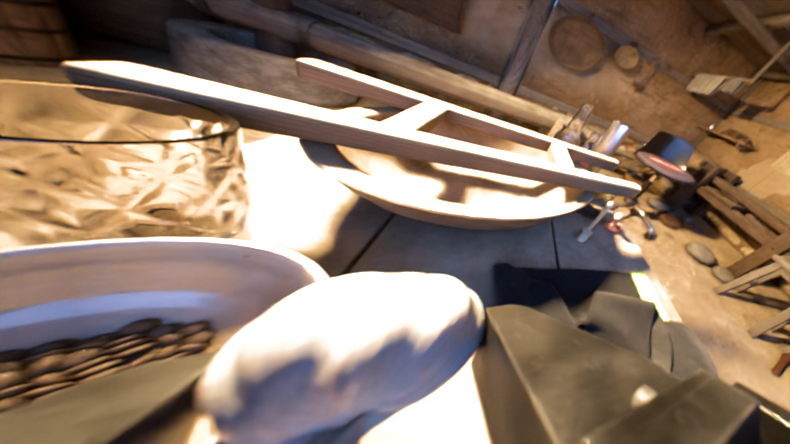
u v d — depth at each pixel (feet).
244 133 2.898
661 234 5.470
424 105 0.957
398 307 0.194
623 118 7.727
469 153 0.768
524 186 1.368
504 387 0.190
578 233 1.200
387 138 0.655
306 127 0.580
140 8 3.212
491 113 6.451
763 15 4.853
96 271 0.376
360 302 0.189
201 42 3.011
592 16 5.265
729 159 7.989
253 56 3.225
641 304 0.932
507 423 0.170
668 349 0.835
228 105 0.508
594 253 1.168
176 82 0.482
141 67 0.477
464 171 1.243
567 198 1.156
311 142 0.635
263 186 0.746
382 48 3.995
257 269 0.460
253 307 0.453
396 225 0.828
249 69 3.284
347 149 0.751
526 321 0.263
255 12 3.274
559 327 0.256
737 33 6.048
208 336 0.411
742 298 4.487
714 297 4.114
